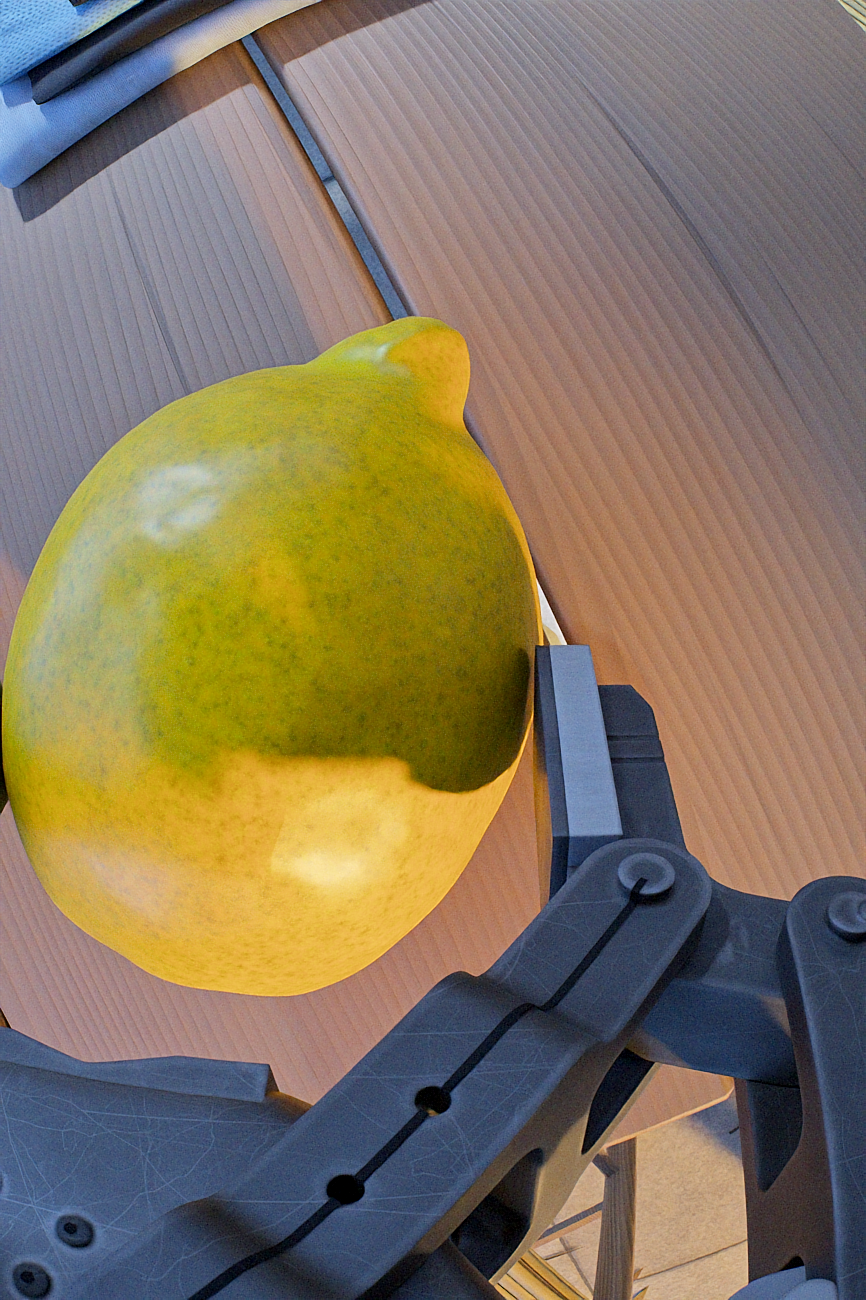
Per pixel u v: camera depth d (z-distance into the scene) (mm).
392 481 105
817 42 150
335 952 113
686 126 156
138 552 99
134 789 97
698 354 158
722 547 159
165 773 97
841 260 153
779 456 157
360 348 122
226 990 116
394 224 164
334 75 165
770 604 158
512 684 115
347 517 100
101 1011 176
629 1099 81
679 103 156
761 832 159
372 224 166
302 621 97
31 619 105
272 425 104
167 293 171
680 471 159
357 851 105
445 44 162
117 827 99
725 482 158
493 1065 58
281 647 96
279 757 97
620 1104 80
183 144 170
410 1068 58
